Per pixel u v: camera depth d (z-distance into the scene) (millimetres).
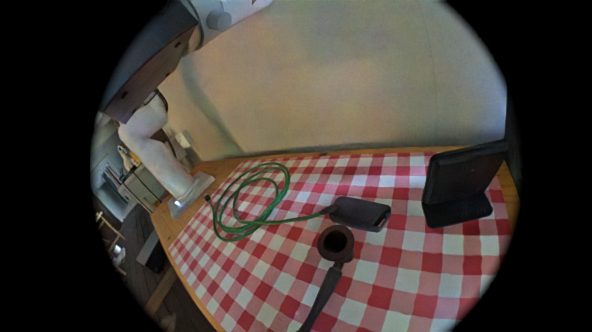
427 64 201
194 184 494
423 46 186
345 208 214
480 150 100
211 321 160
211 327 601
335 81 295
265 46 296
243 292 185
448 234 141
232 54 337
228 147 652
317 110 358
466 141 243
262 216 274
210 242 287
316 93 330
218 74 399
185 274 242
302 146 459
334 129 374
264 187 356
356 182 259
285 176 344
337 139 390
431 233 152
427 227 159
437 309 95
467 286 94
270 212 281
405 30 183
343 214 208
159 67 95
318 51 266
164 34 68
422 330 88
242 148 607
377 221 184
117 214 3070
